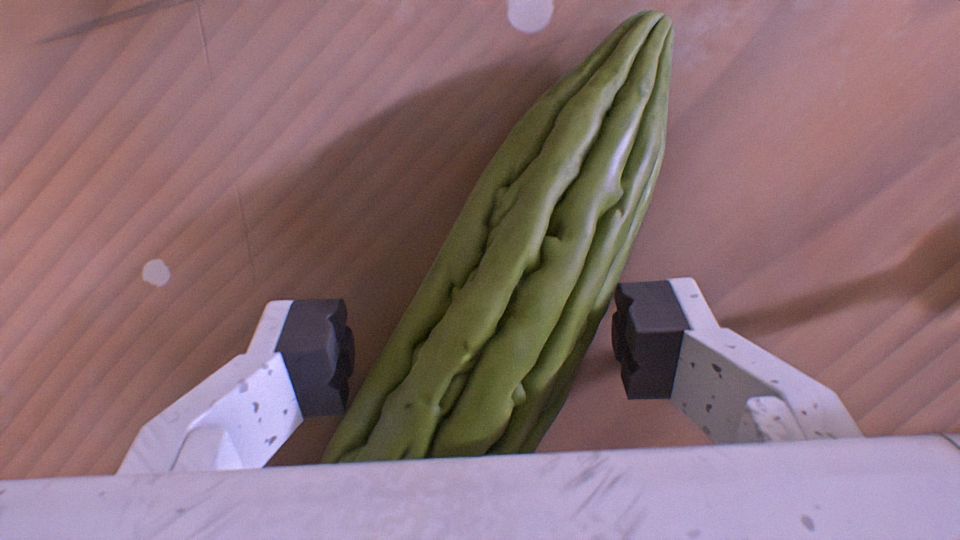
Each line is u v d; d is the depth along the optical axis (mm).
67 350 144
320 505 70
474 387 103
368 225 141
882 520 65
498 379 103
